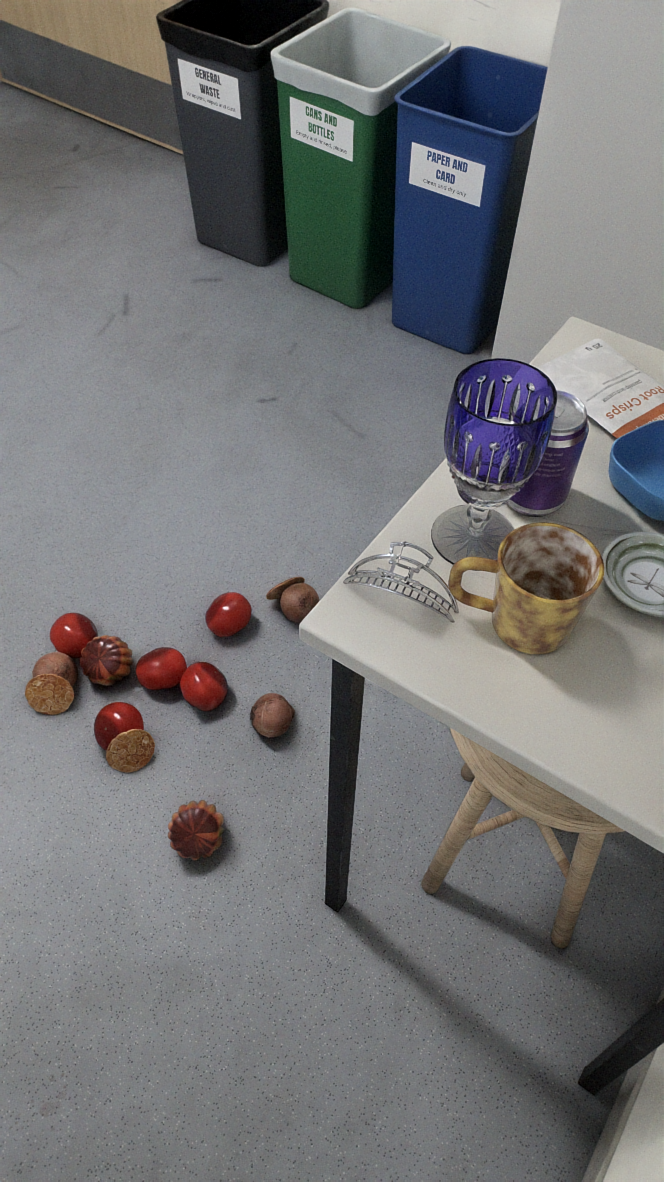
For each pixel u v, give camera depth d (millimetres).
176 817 1401
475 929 1376
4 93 2986
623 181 1541
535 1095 1245
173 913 1382
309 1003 1308
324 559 1815
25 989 1314
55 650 1636
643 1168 967
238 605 1647
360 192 2066
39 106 2941
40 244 2471
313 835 1461
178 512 1885
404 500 1919
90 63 2743
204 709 1560
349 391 2130
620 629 810
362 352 2220
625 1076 1259
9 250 2450
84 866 1424
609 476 902
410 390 2137
